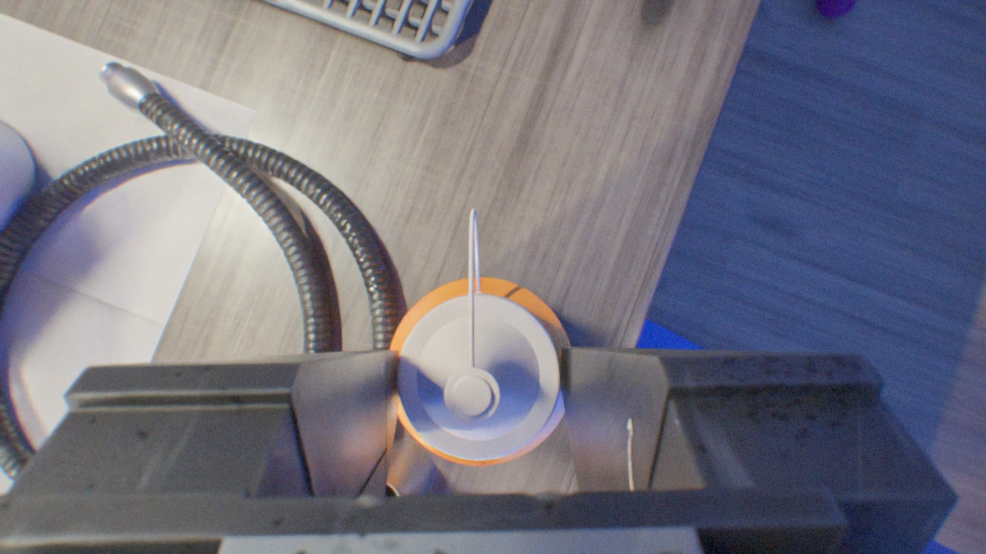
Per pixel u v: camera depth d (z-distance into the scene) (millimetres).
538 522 54
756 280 1223
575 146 319
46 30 326
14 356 311
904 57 1260
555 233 315
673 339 1201
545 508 55
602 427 109
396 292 313
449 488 305
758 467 63
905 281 1221
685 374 72
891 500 60
